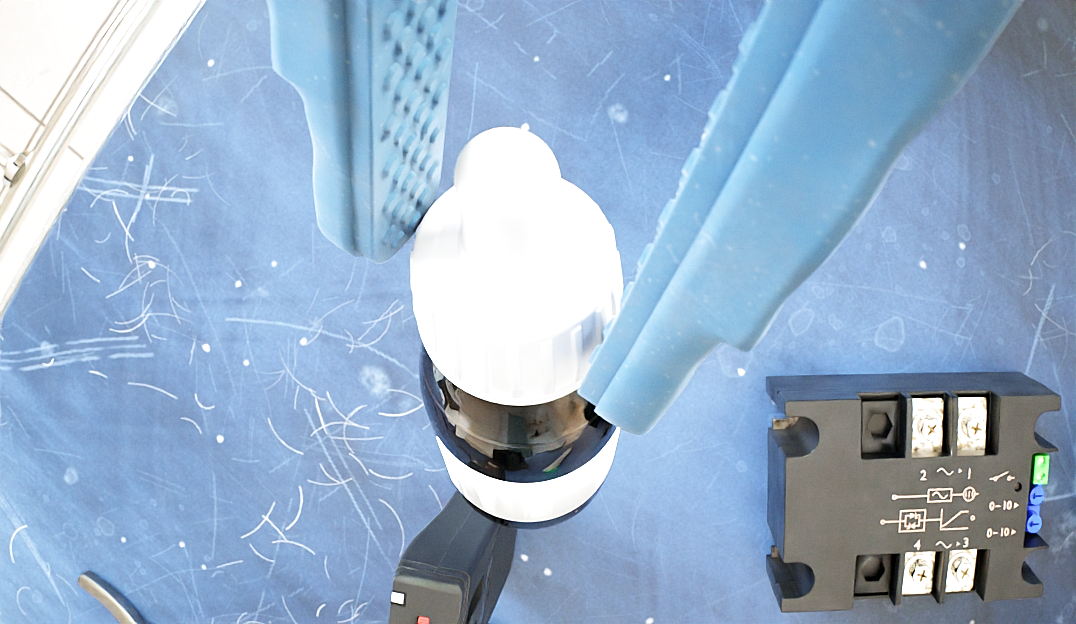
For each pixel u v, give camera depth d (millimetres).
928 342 268
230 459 365
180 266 347
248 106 320
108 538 395
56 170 1194
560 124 289
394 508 349
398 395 335
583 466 162
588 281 117
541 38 282
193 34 318
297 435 352
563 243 116
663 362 97
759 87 56
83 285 363
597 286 117
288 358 345
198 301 349
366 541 356
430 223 124
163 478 377
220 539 377
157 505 382
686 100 273
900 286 266
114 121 379
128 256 353
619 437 314
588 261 118
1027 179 237
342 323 334
